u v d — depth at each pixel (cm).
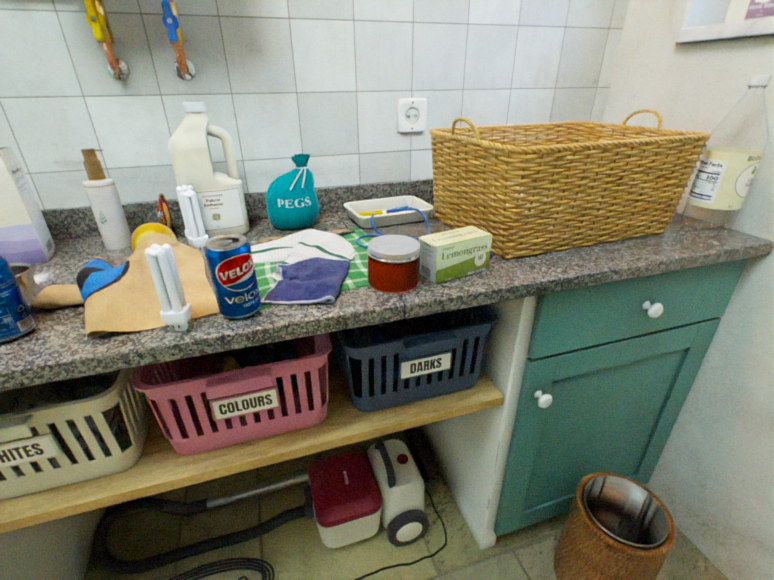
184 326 58.2
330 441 80.4
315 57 95.2
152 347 55.3
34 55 80.2
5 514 67.0
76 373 53.5
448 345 79.0
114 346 55.3
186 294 67.7
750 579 104.8
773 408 93.9
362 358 78.0
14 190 75.4
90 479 72.8
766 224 89.8
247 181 102.7
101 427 67.6
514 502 107.0
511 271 75.7
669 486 123.7
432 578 111.2
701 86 98.2
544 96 117.3
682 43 101.5
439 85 106.8
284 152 102.3
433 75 105.2
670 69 104.6
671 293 88.1
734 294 98.1
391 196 114.5
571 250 84.8
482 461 106.8
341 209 111.7
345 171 109.2
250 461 76.3
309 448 79.5
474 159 81.0
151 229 76.5
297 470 142.7
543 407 87.1
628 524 107.1
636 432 112.1
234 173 91.0
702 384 109.1
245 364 94.2
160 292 54.6
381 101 104.1
